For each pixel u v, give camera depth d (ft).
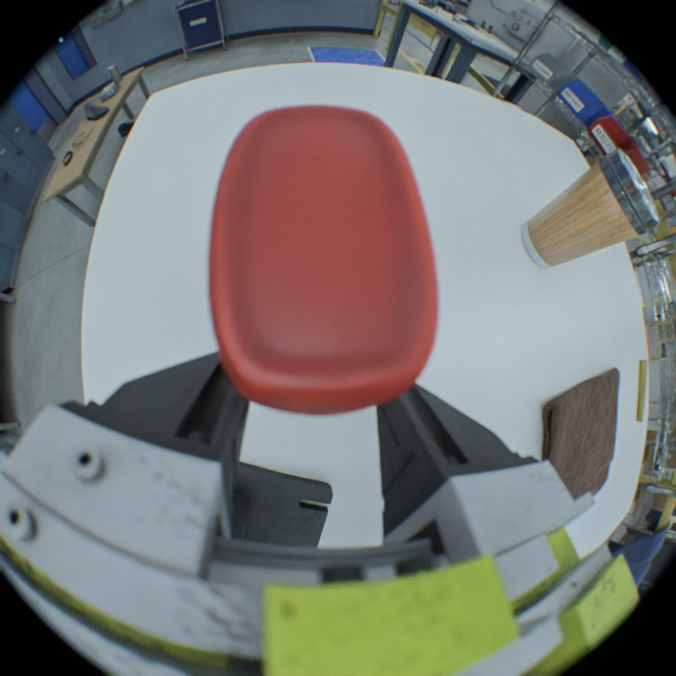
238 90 0.781
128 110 3.436
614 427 0.726
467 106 0.921
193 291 0.662
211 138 0.731
